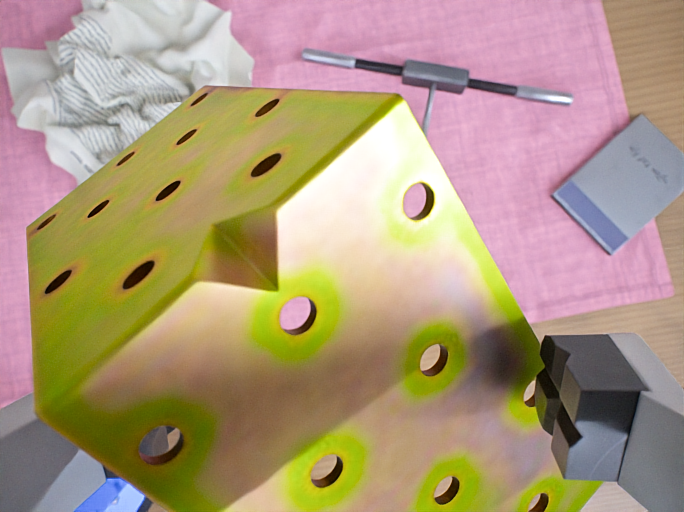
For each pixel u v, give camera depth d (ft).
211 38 1.370
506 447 0.353
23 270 1.426
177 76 1.458
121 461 0.237
